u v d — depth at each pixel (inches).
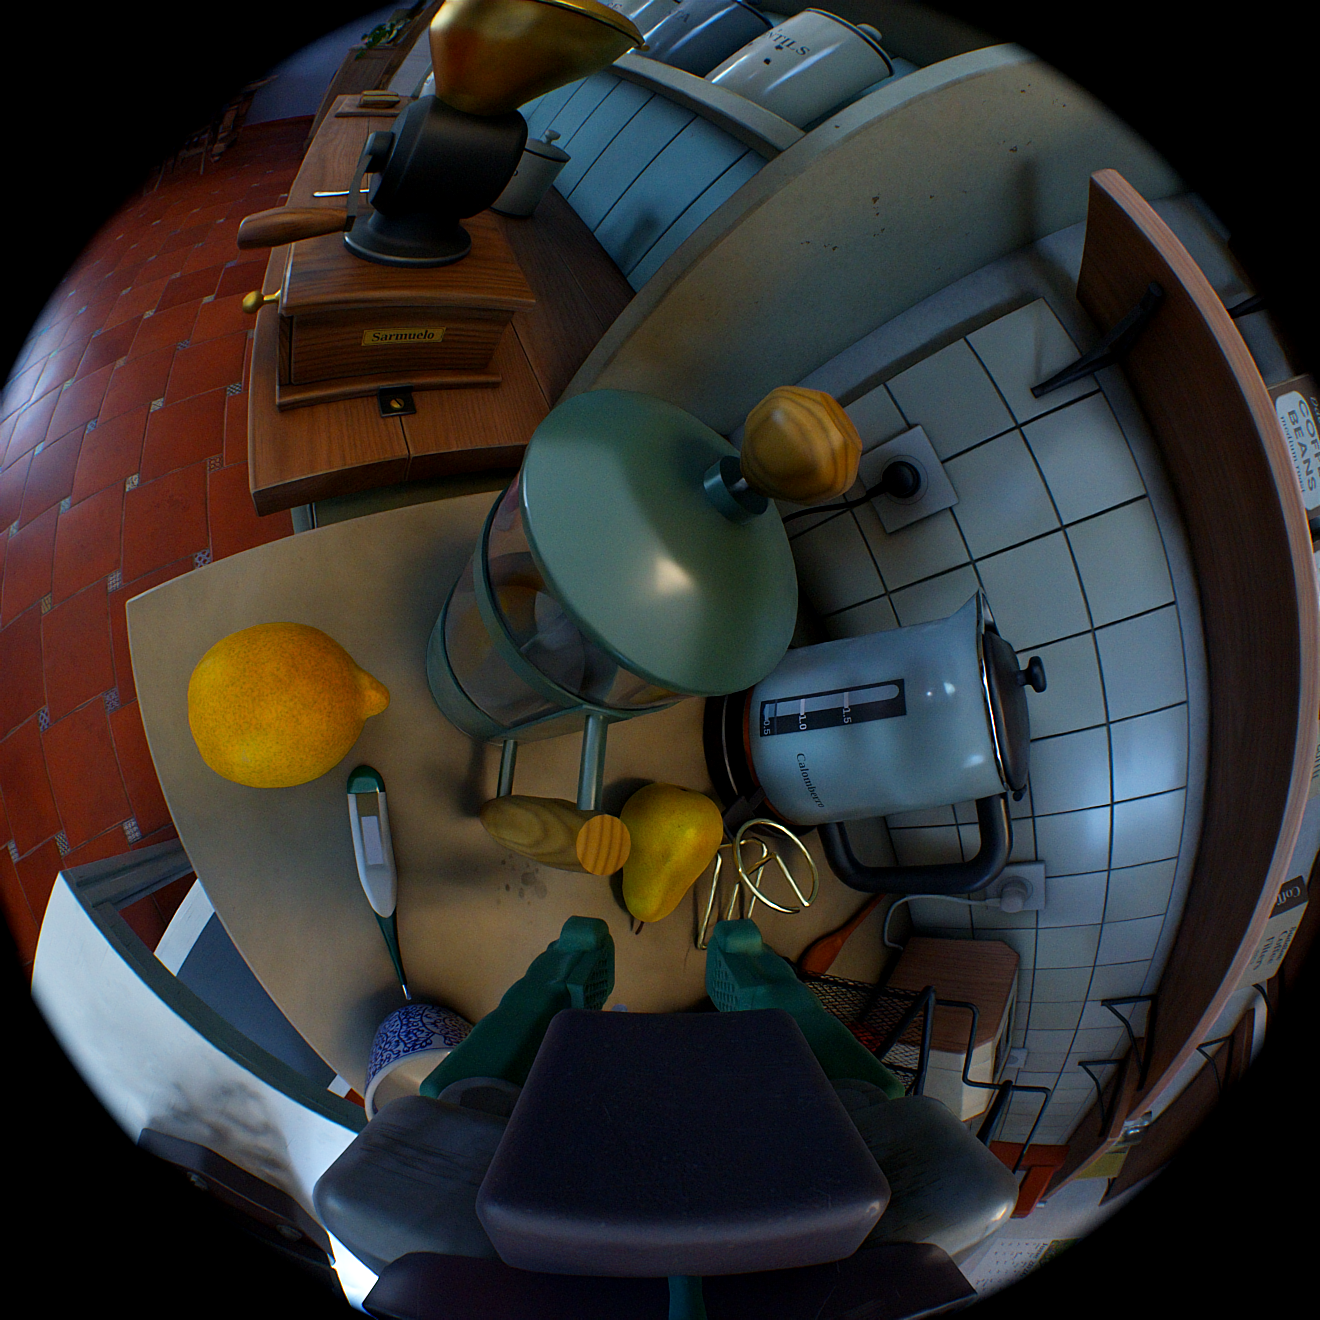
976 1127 17.73
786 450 3.12
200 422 25.07
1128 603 9.12
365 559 8.46
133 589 19.80
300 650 5.32
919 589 15.29
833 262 8.17
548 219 16.23
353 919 6.44
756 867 11.33
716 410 16.10
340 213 3.49
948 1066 10.66
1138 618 8.92
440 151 3.65
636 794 10.20
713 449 4.48
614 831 4.62
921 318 11.38
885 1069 2.12
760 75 3.92
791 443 3.06
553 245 15.74
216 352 25.21
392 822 7.62
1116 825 10.60
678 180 13.29
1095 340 6.82
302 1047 15.59
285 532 32.60
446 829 8.31
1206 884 5.55
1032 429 9.88
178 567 23.93
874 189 5.16
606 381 11.41
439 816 8.29
